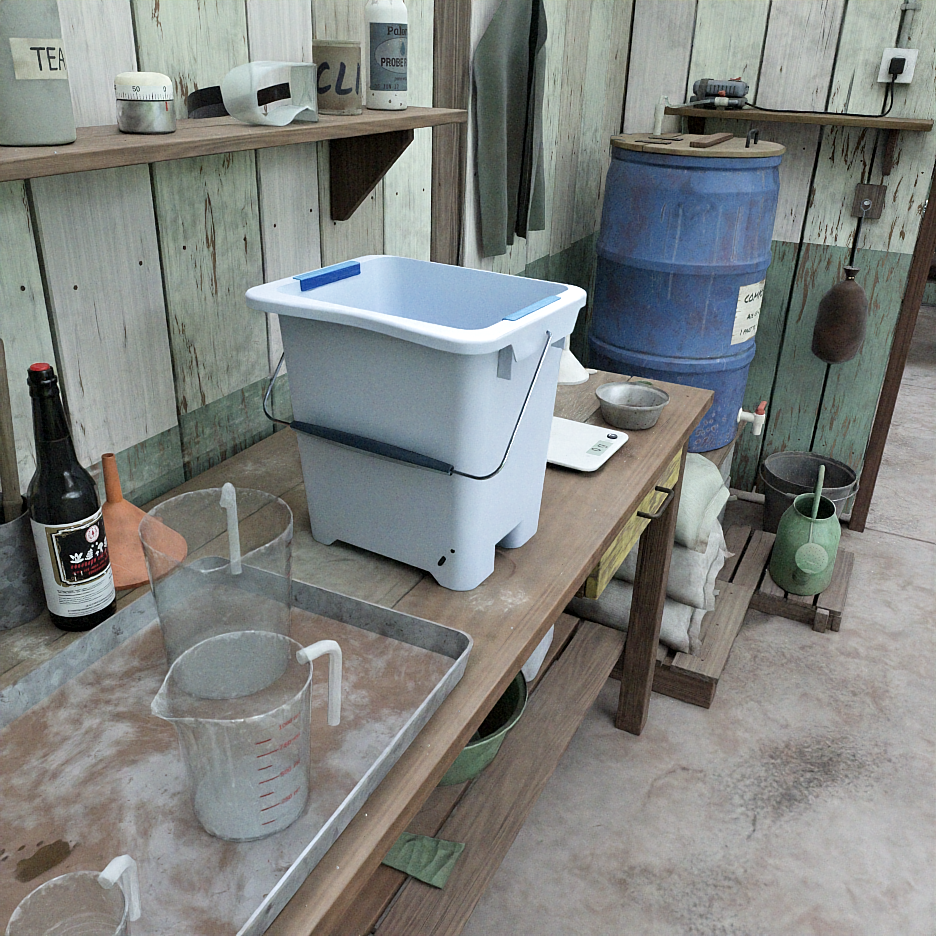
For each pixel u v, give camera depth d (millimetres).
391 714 891
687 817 1852
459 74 1849
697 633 2194
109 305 1164
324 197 1527
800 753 2029
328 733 864
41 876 709
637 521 1526
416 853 1454
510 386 1020
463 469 1009
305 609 1040
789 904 1671
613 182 2338
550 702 1815
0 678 927
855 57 2491
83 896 694
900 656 2370
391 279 1235
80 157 858
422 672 951
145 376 1248
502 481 1080
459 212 1983
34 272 1054
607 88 2651
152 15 1125
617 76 2706
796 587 2491
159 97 997
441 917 1363
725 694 2209
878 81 2454
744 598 2400
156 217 1211
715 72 2663
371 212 1667
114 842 740
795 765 1996
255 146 1073
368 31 1407
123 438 1236
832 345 2631
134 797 784
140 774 809
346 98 1323
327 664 959
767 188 2246
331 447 1100
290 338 1055
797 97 2591
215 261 1323
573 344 2886
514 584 1117
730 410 2497
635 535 1536
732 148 2220
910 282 2636
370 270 1206
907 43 2426
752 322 2415
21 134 860
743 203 2218
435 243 1915
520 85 1996
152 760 825
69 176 1068
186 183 1238
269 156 1379
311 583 1104
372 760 833
